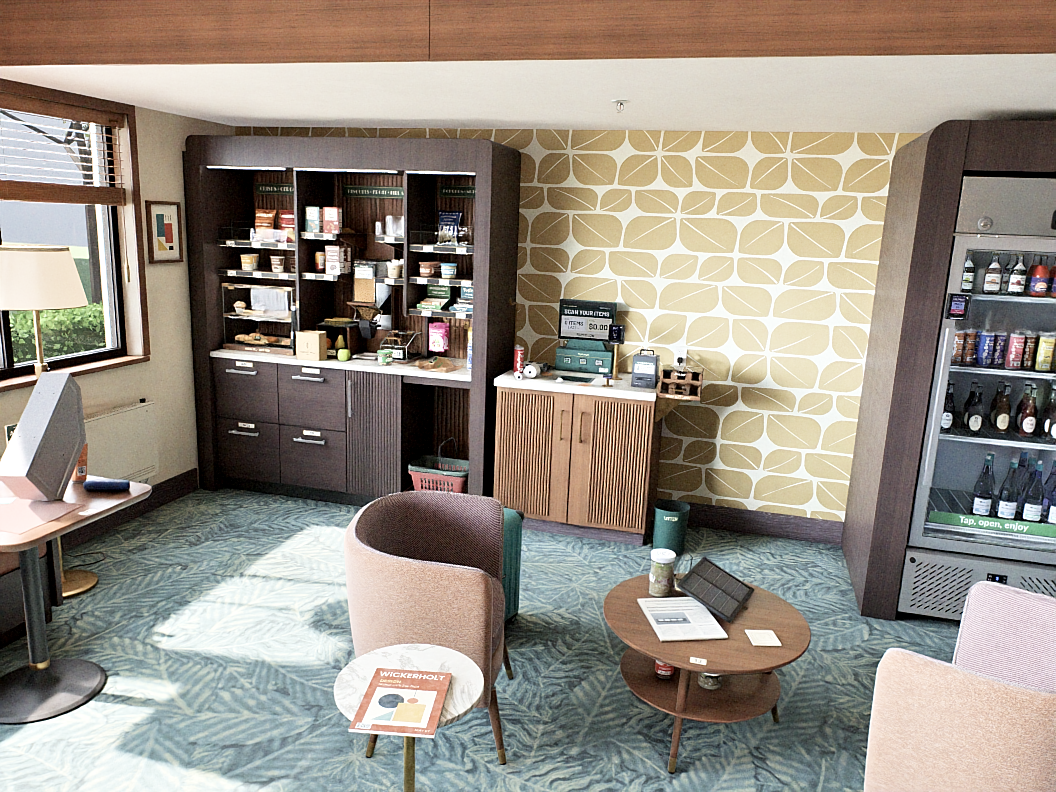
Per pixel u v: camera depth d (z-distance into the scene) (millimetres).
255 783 2510
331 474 4879
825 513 4633
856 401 4464
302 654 3256
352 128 4946
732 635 2687
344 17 2749
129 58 3004
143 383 4590
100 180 4347
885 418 3645
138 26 2967
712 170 4428
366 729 1930
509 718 2892
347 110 4157
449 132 4786
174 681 3034
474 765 2635
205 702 2913
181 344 4869
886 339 3820
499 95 3458
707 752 2749
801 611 3804
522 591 3892
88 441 4127
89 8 3008
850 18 2339
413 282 4582
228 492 5093
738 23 2422
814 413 4538
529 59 2611
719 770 2660
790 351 4507
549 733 2816
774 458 4649
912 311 3458
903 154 3860
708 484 4785
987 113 3403
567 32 2561
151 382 4652
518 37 2605
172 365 4810
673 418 4763
